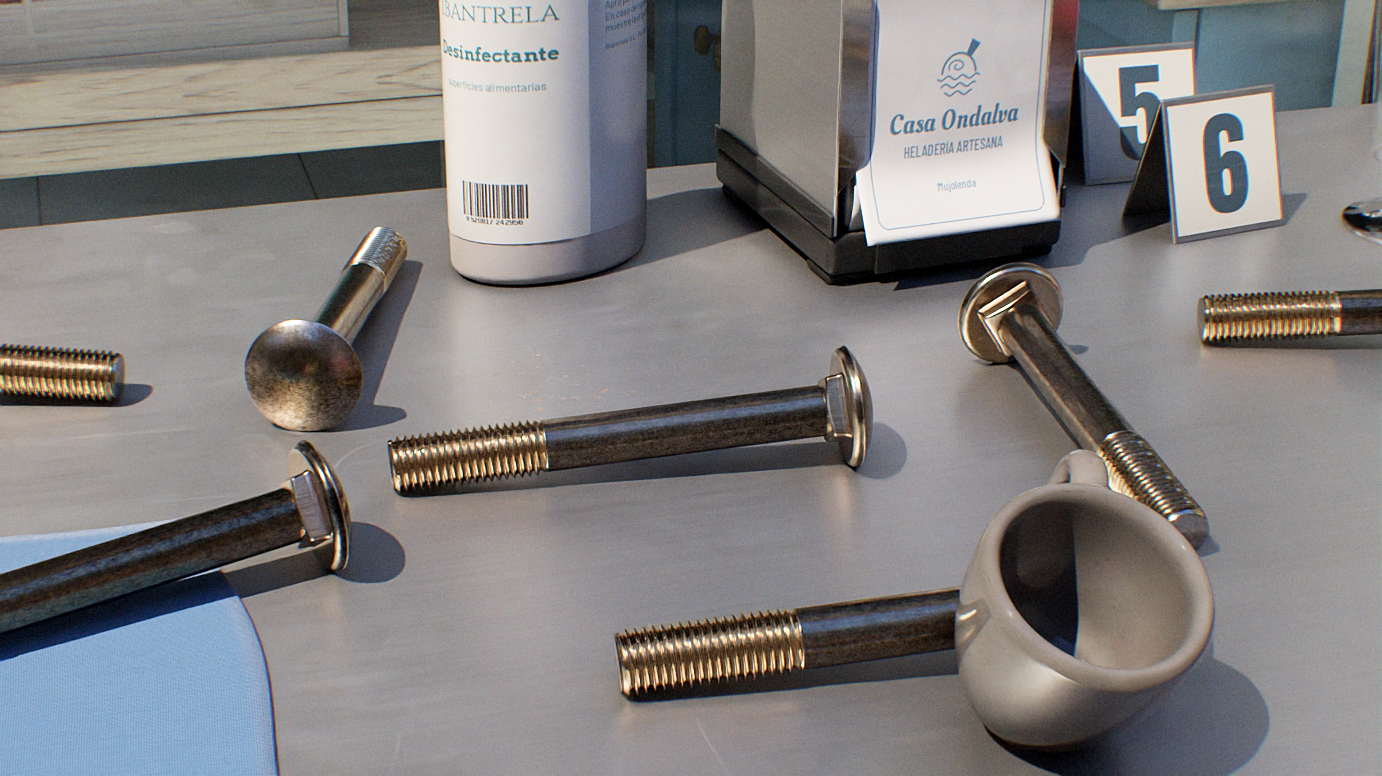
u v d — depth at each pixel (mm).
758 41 910
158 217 947
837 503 706
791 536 685
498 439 705
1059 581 585
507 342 824
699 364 807
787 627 597
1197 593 552
